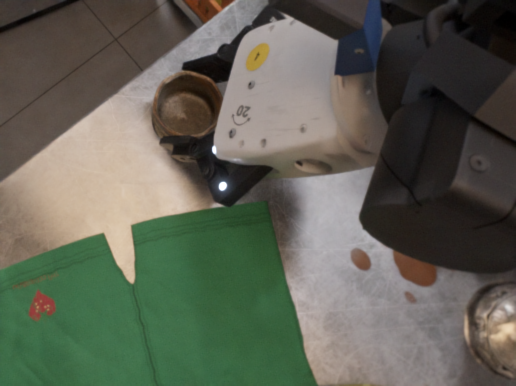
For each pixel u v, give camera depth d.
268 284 0.392
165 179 0.413
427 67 0.181
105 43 1.399
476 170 0.146
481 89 0.150
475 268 0.186
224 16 0.442
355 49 0.198
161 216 0.406
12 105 1.364
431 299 0.391
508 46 0.163
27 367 0.378
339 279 0.395
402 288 0.393
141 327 0.380
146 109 0.425
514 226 0.145
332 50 0.251
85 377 0.367
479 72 0.154
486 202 0.144
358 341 0.385
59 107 1.362
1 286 0.392
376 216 0.185
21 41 1.402
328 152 0.246
